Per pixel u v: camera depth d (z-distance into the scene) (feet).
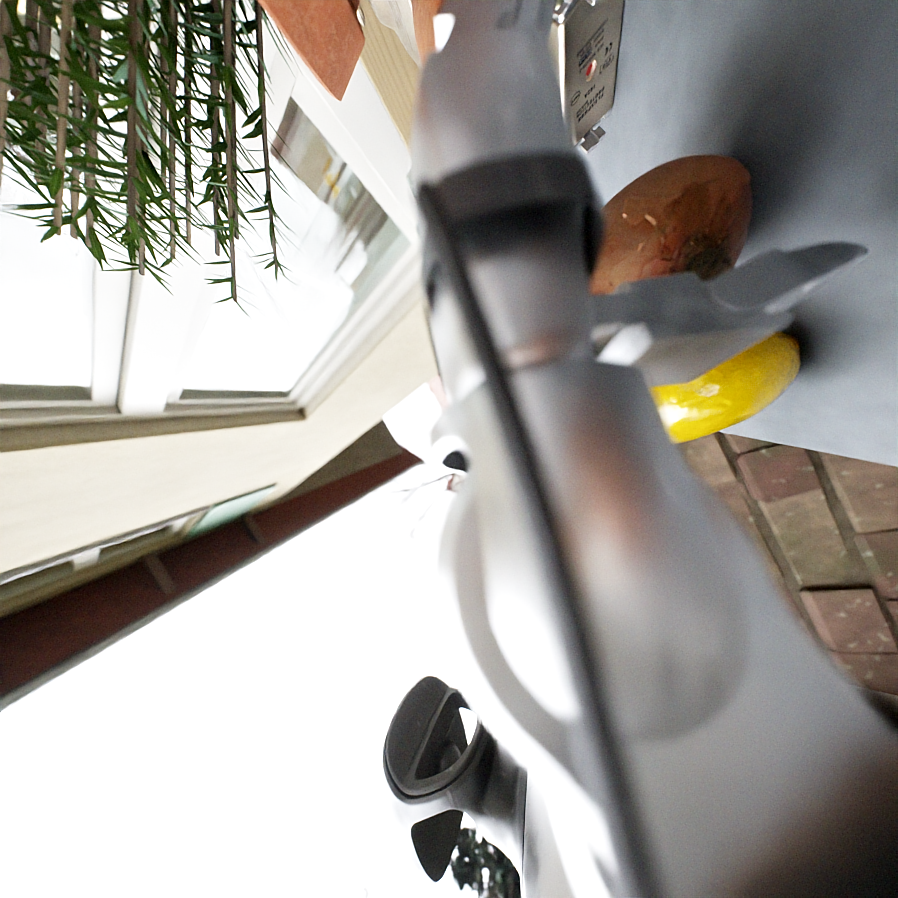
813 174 0.234
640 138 0.384
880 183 0.202
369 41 0.746
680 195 0.258
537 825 0.491
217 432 2.977
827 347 0.291
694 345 0.189
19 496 2.246
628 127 0.394
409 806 0.660
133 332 1.664
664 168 0.275
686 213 0.260
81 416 2.040
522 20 0.180
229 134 0.389
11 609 5.252
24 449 1.834
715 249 0.267
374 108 1.263
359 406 4.745
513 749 0.727
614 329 0.193
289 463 5.928
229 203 0.448
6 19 0.286
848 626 2.342
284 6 0.266
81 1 0.277
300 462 6.386
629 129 0.395
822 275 0.182
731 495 2.464
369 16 0.707
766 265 0.188
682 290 0.190
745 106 0.254
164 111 0.442
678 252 0.271
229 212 0.457
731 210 0.258
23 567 3.628
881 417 0.276
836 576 2.315
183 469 3.406
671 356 0.201
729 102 0.265
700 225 0.263
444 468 0.228
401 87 0.870
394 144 1.443
